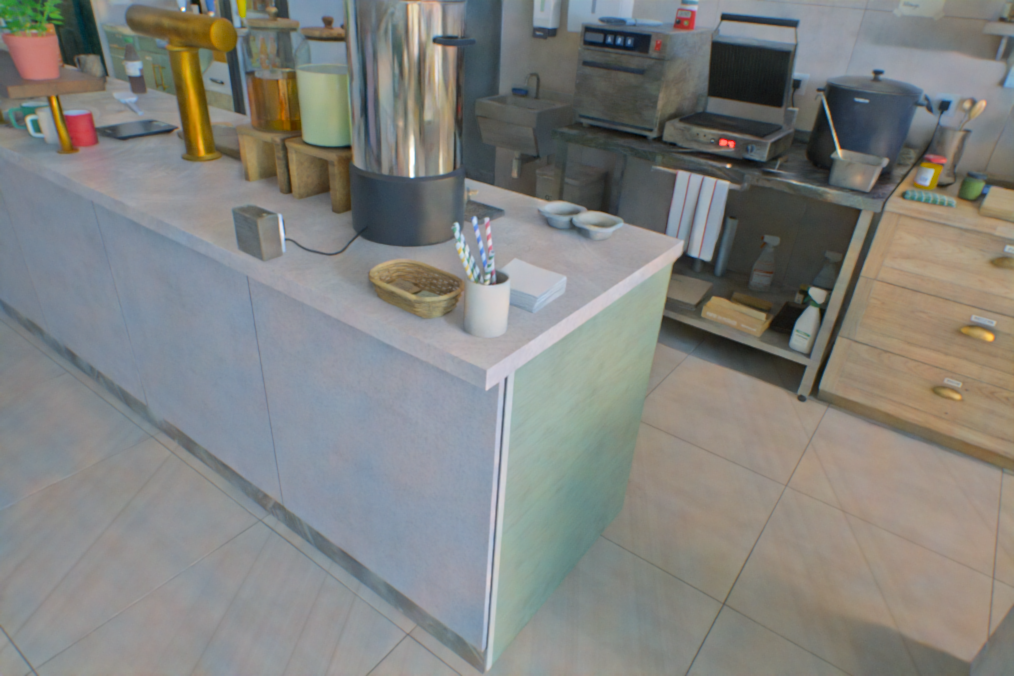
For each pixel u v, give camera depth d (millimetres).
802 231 3025
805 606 1771
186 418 2026
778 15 2752
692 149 2507
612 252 1516
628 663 1592
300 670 1524
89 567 1736
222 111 2535
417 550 1489
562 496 1556
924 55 2512
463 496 1300
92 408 2318
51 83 1800
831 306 2420
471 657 1544
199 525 1885
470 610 1450
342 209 1629
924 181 2305
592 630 1665
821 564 1903
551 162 3695
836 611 1763
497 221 1649
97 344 2258
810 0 2664
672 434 2398
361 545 1645
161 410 2131
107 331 2150
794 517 2064
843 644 1676
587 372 1412
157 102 2601
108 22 4863
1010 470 2336
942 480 2268
